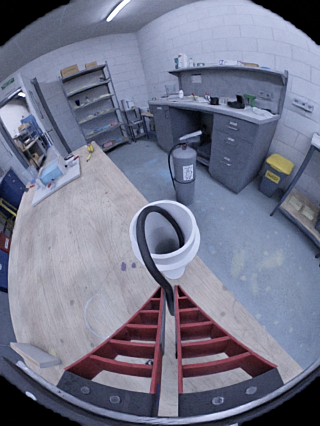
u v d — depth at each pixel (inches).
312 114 21.44
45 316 7.62
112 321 7.71
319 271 26.25
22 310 7.59
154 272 3.03
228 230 46.08
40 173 20.19
